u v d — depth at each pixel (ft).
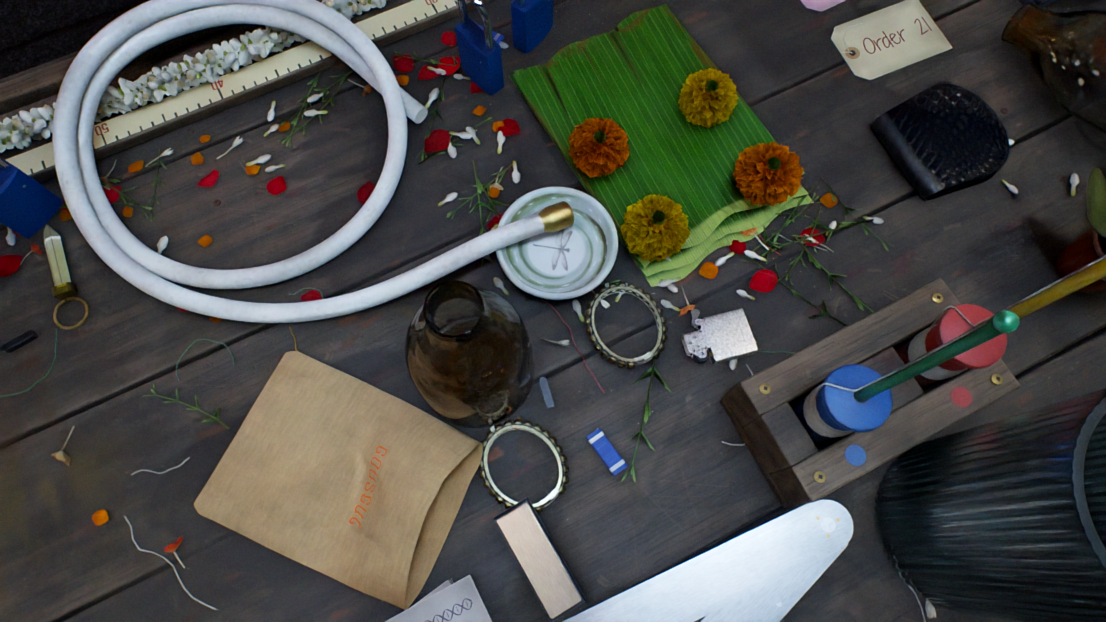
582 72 2.071
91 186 1.877
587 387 1.813
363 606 1.648
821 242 1.935
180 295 1.811
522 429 1.772
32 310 1.862
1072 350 1.858
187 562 1.675
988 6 2.196
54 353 1.827
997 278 1.917
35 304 1.867
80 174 1.854
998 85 2.107
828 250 1.938
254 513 1.661
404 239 1.935
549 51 2.131
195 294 1.818
